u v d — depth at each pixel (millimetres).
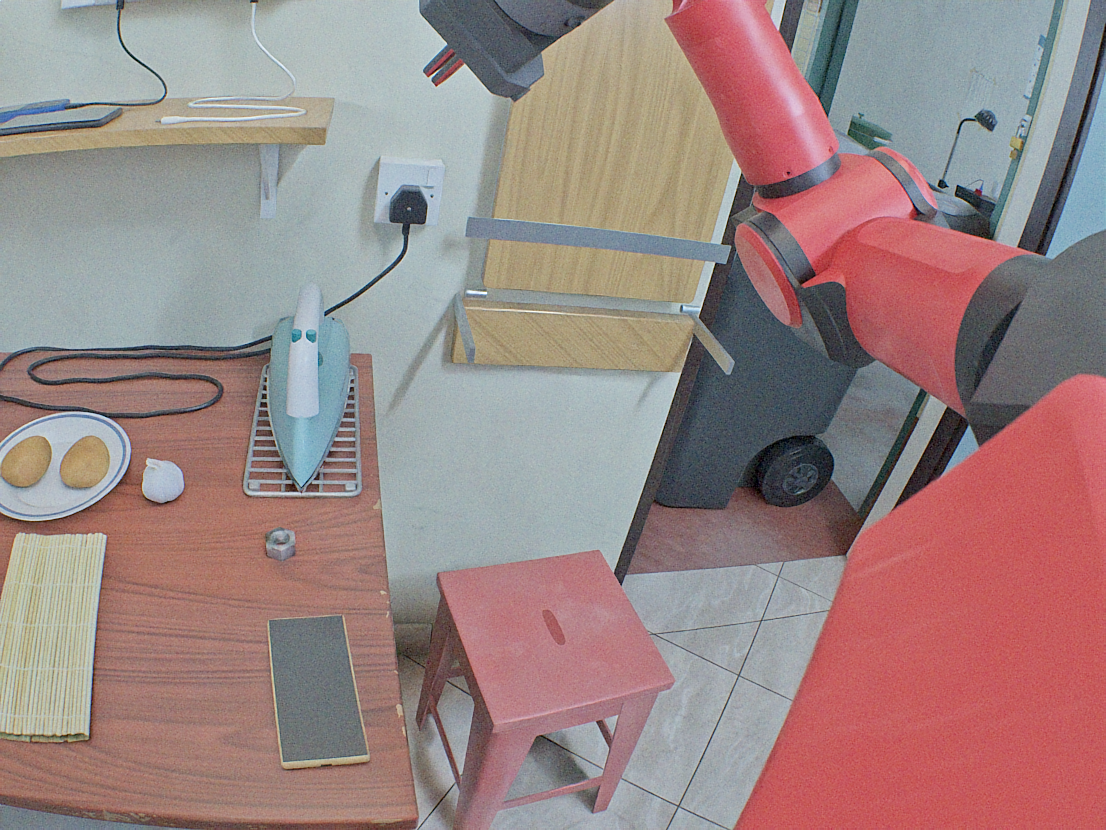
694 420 1869
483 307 1025
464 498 1271
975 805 56
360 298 1000
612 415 1233
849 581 121
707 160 939
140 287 898
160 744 483
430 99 851
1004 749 59
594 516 1372
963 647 81
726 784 1338
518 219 937
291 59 773
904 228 358
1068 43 1102
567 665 1006
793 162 412
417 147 887
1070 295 193
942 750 67
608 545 1432
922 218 385
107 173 787
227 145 818
